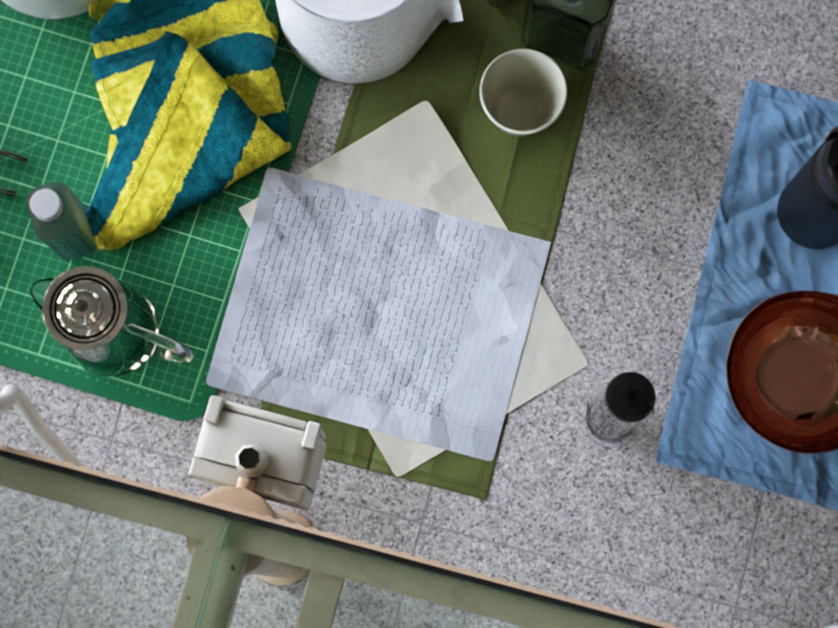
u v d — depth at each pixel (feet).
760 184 5.883
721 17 5.965
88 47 5.947
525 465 5.759
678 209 5.875
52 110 5.917
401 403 5.781
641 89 5.931
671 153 5.901
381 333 5.812
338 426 5.776
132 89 5.848
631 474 5.754
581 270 5.847
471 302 5.826
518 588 4.158
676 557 5.717
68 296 5.358
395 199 5.876
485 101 5.663
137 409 5.788
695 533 5.728
